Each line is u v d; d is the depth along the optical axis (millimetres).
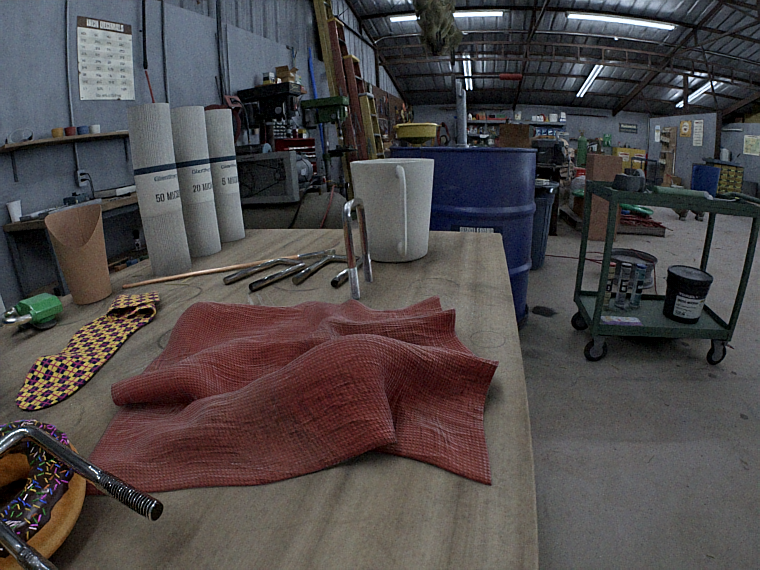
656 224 4071
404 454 195
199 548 140
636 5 5261
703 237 3985
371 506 166
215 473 182
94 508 151
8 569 93
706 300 2243
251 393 209
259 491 174
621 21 5758
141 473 173
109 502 157
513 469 180
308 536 150
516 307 1840
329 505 167
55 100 1738
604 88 9535
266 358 274
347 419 195
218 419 197
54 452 140
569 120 11582
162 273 519
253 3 3693
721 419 1171
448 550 140
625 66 6940
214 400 210
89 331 344
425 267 497
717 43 5507
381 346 214
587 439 1240
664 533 803
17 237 1642
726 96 7681
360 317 353
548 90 10377
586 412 1381
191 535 146
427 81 10757
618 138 11270
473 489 171
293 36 4704
